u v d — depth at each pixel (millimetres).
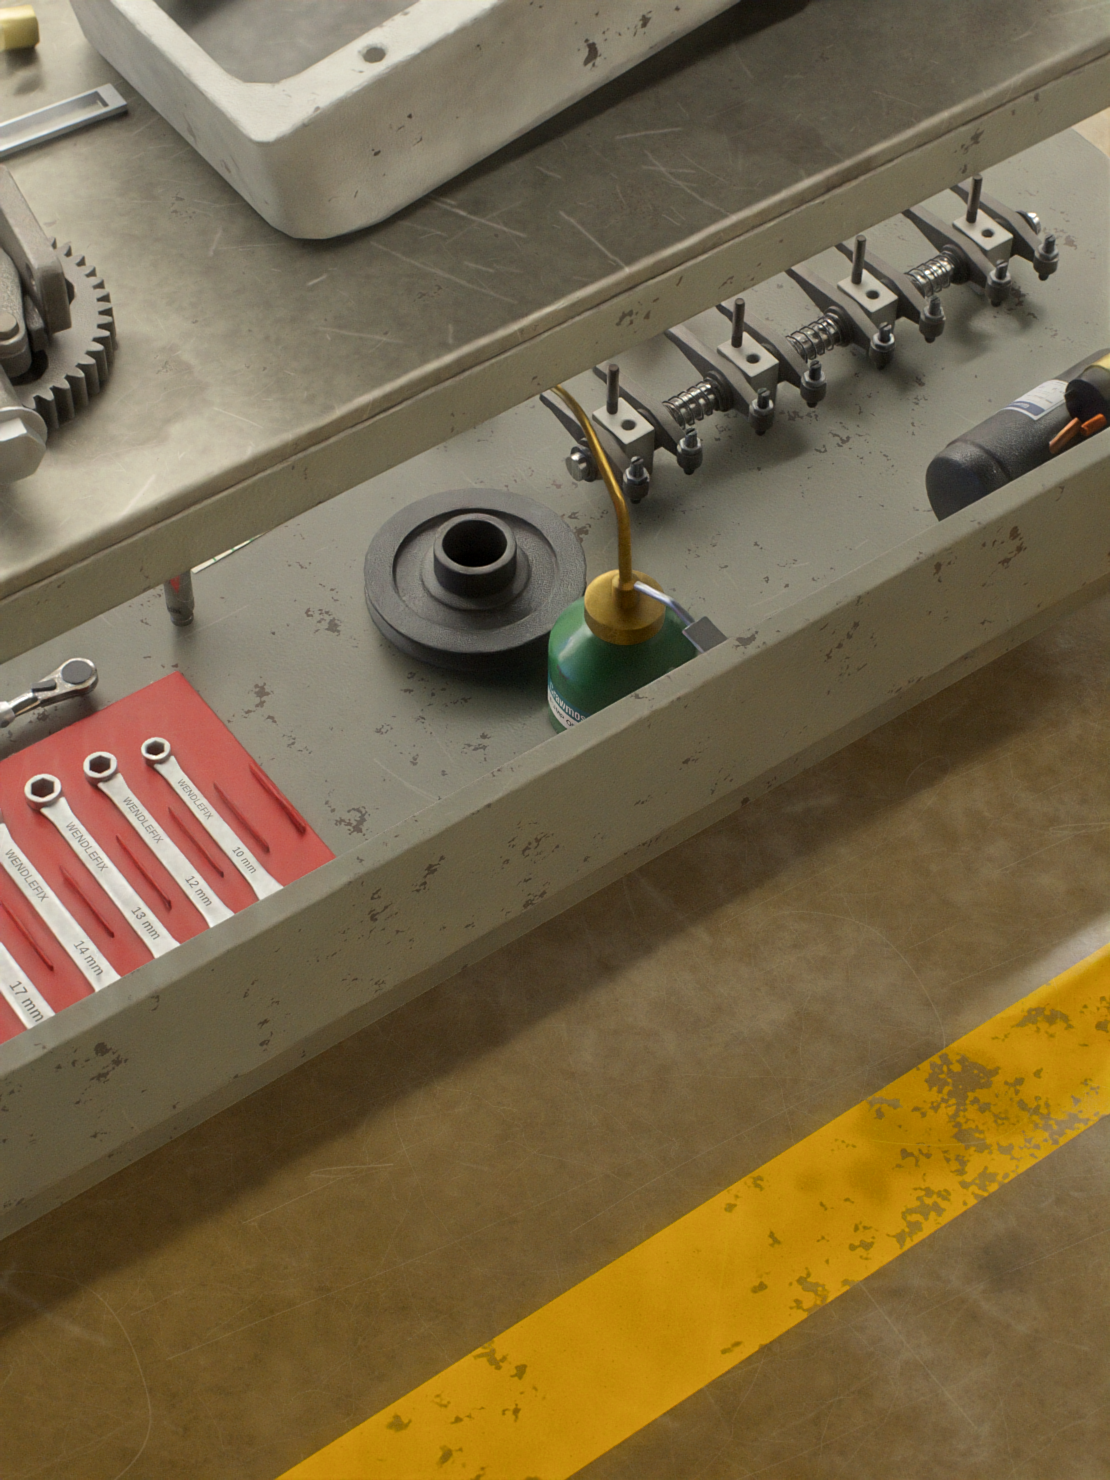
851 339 2015
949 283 2052
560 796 1651
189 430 1152
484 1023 1987
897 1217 1896
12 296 1143
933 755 2133
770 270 1270
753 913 2045
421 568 1884
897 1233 1889
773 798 2108
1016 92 1294
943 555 1735
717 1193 1907
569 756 1631
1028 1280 1869
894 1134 1934
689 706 1672
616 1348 1837
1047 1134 1935
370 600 1866
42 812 1783
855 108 1276
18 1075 1507
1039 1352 1837
